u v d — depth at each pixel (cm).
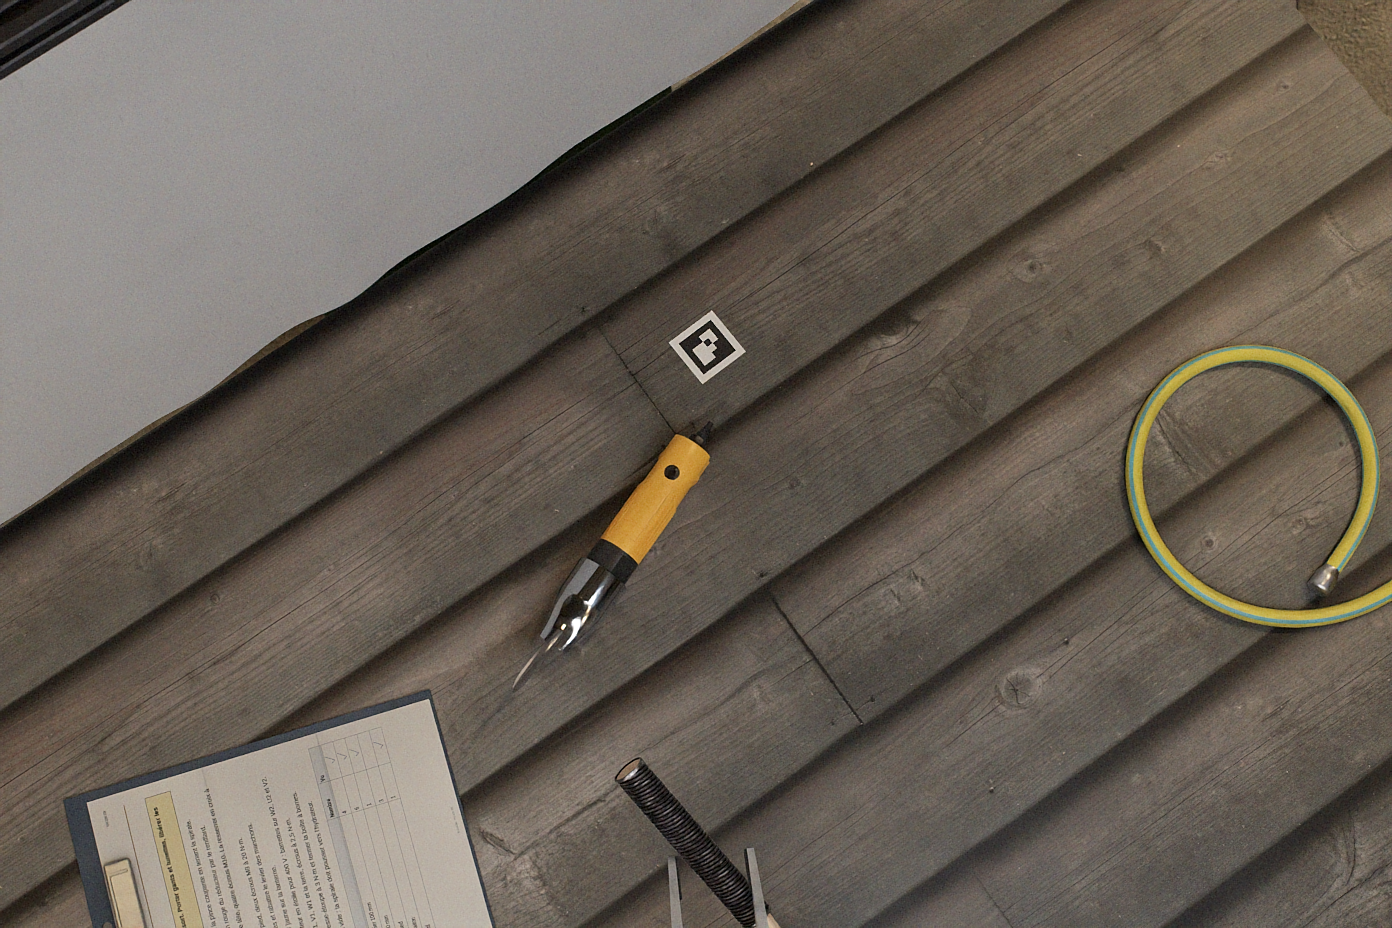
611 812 165.0
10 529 170.1
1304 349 174.4
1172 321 174.9
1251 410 173.1
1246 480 171.7
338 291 171.4
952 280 175.6
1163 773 166.0
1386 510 171.2
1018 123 179.0
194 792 164.8
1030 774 165.9
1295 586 169.7
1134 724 166.9
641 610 168.8
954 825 164.9
